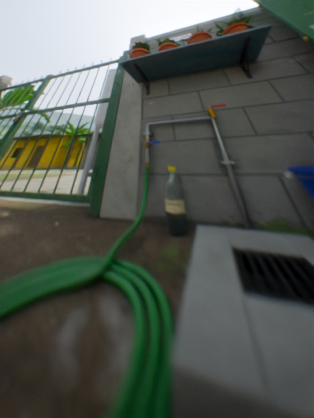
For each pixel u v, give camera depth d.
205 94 0.900
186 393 0.138
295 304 0.208
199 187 0.614
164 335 0.195
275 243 0.360
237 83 0.876
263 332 0.174
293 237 0.386
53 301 0.259
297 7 0.785
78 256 0.384
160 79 1.122
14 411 0.144
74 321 0.225
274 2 0.891
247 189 0.562
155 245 0.427
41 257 0.383
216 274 0.265
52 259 0.374
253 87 0.825
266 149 0.623
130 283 0.277
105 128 0.986
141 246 0.423
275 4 0.876
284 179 0.546
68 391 0.156
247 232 0.418
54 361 0.180
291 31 0.999
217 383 0.137
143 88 1.118
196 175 0.648
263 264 0.289
